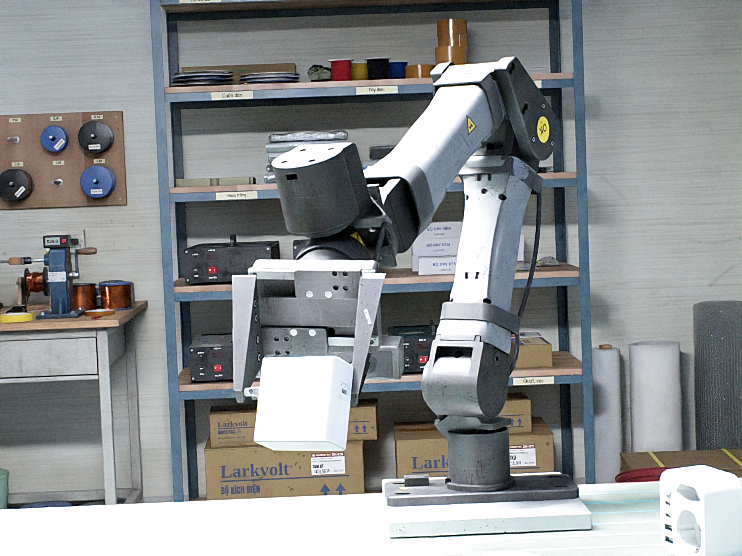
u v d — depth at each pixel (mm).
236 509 1516
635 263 4792
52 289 4219
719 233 4794
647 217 4784
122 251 4741
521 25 4730
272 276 1154
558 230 4770
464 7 4710
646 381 4618
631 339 4809
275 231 4751
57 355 4144
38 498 4711
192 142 4724
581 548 1307
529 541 1339
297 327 1158
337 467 4410
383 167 1325
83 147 4614
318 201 1198
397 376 1208
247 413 4410
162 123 4266
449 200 4761
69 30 4689
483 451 1429
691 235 4792
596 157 4766
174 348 4311
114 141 4699
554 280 4333
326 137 4358
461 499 1423
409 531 1367
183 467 4794
